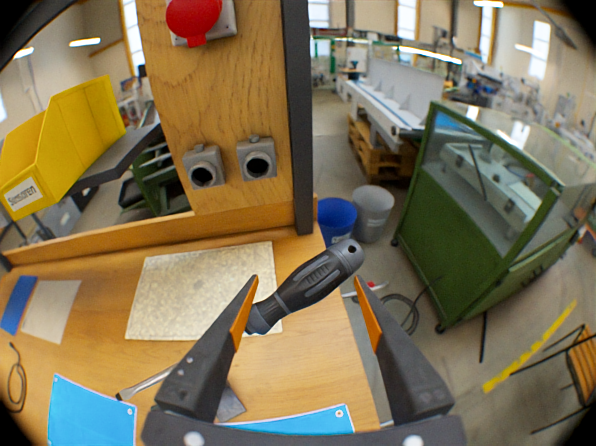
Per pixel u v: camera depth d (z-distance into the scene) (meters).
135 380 0.289
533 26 3.631
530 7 2.995
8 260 0.431
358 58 4.636
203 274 0.474
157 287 0.446
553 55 3.496
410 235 1.388
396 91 1.716
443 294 1.072
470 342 1.008
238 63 0.290
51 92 3.564
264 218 0.554
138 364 0.314
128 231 0.500
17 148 0.153
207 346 0.100
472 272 0.842
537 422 0.434
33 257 0.470
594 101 2.375
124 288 0.443
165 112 0.316
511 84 3.816
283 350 0.354
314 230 0.566
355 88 2.210
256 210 0.533
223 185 0.440
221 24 0.210
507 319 1.045
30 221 2.243
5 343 0.216
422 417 0.061
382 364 0.104
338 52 7.471
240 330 0.132
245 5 0.226
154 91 0.286
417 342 1.083
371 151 1.919
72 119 0.188
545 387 0.580
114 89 6.453
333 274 0.174
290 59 0.288
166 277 0.467
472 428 0.622
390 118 1.356
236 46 0.270
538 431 0.359
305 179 0.447
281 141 0.398
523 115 2.654
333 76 5.375
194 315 0.399
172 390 0.068
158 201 1.785
